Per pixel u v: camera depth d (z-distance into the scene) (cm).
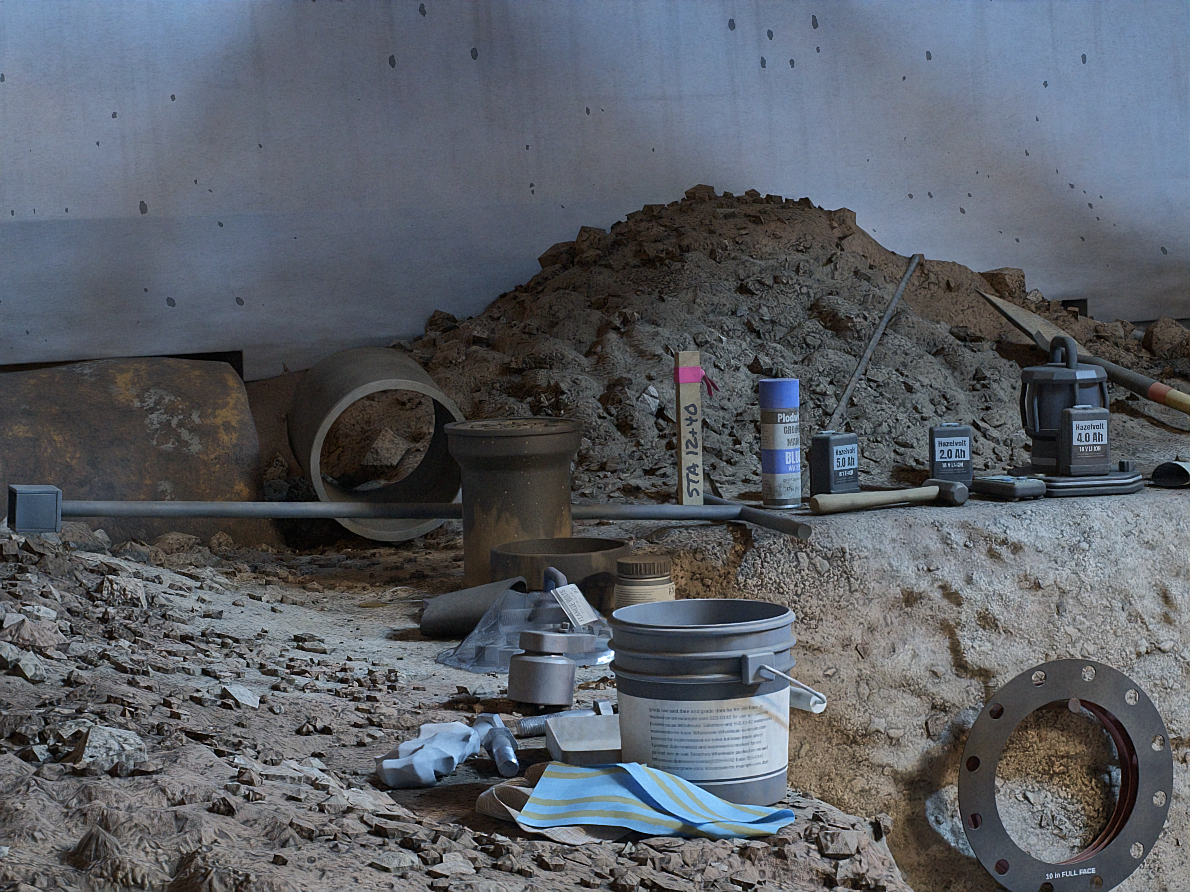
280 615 431.5
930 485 514.7
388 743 340.4
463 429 452.9
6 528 467.0
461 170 634.5
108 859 250.9
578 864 264.7
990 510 505.1
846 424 562.4
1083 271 701.0
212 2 607.8
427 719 348.2
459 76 635.2
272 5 614.4
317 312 603.4
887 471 552.9
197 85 605.5
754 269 607.3
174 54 603.3
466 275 624.4
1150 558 510.1
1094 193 717.2
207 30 607.0
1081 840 503.2
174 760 280.3
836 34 683.8
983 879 496.7
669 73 661.2
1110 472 525.5
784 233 624.6
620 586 425.4
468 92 636.1
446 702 358.9
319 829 260.5
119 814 261.0
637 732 299.0
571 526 461.2
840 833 284.9
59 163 590.3
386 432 561.6
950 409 576.8
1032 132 710.7
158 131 600.9
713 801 292.8
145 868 250.9
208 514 459.2
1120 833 496.9
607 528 503.1
